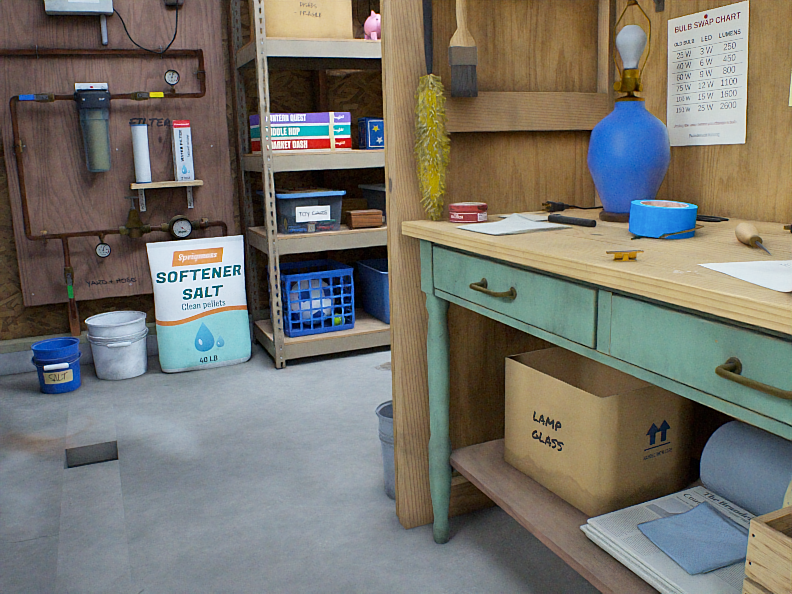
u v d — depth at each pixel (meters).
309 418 2.421
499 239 1.197
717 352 0.798
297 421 2.397
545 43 1.656
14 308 3.026
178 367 2.943
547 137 1.705
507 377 1.503
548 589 1.445
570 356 1.583
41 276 2.951
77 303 3.129
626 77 1.367
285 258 3.483
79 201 2.960
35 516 1.790
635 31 1.336
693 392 0.844
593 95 1.690
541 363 1.547
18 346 2.978
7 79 2.765
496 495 1.401
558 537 1.240
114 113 2.953
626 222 1.388
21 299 3.031
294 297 3.138
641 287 0.860
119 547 1.643
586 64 1.713
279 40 2.729
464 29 1.484
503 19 1.601
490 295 1.196
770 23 1.289
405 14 1.462
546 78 1.674
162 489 1.930
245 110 3.167
